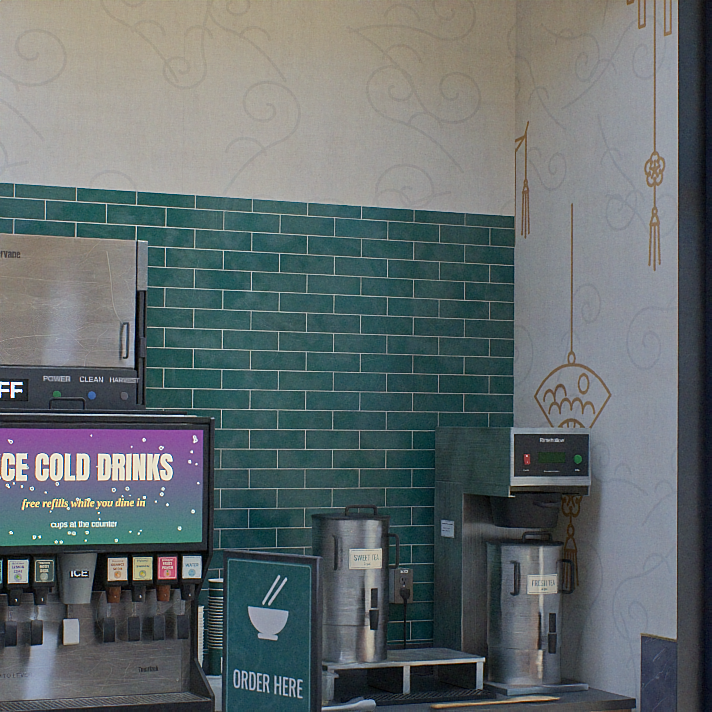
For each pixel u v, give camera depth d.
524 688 5.678
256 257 5.983
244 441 5.945
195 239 5.894
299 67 6.071
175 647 5.235
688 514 5.471
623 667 5.718
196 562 5.145
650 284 5.638
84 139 5.745
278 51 6.040
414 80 6.255
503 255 6.383
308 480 6.038
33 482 4.927
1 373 5.216
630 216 5.748
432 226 6.266
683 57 5.516
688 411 5.483
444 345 6.272
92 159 5.754
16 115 5.654
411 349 6.217
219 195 5.935
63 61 5.724
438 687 5.825
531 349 6.281
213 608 5.538
